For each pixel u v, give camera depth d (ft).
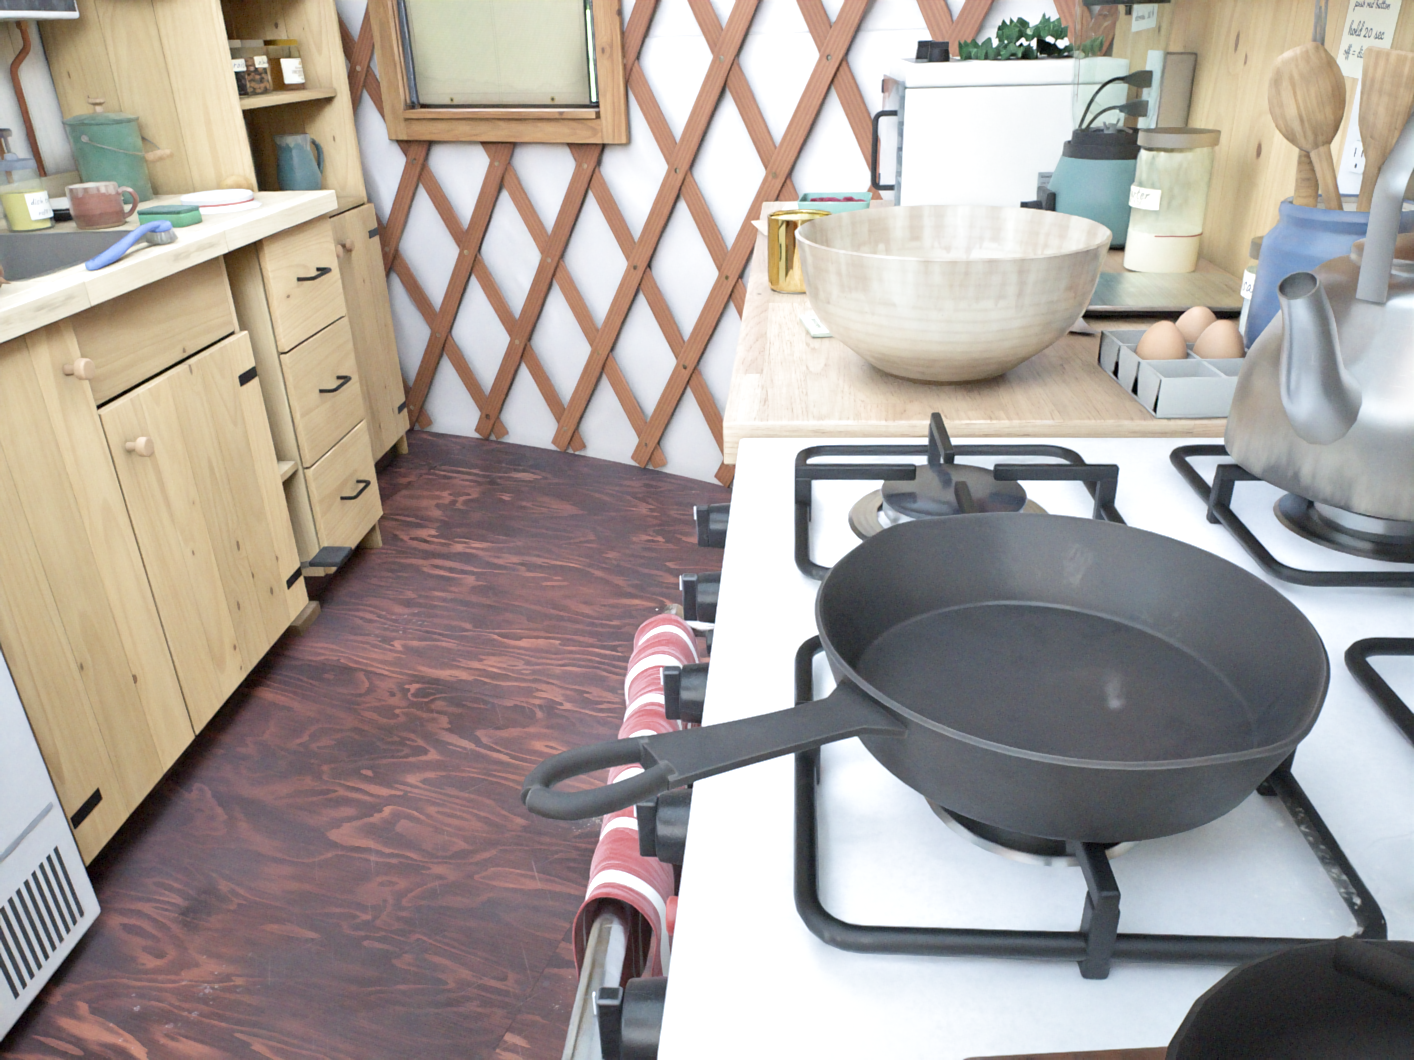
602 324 9.896
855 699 1.267
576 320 10.085
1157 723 1.409
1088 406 2.908
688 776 1.099
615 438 10.531
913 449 2.634
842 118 7.874
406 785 6.096
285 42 8.958
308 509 7.637
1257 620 1.458
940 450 2.436
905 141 5.236
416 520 9.455
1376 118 2.517
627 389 10.091
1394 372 1.914
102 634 5.233
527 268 10.217
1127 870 1.376
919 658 1.572
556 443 10.786
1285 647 1.388
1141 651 1.570
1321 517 2.295
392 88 9.806
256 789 6.100
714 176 8.771
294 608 7.278
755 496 2.515
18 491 4.652
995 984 1.219
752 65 8.186
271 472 6.944
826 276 2.930
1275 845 1.407
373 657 7.375
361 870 5.479
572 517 9.411
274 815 5.889
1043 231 3.333
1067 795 1.160
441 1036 4.547
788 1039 1.161
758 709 1.729
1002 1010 1.186
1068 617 1.666
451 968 4.882
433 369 11.097
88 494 5.122
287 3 9.147
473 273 10.423
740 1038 1.164
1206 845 1.412
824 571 2.050
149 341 5.706
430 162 10.198
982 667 1.545
